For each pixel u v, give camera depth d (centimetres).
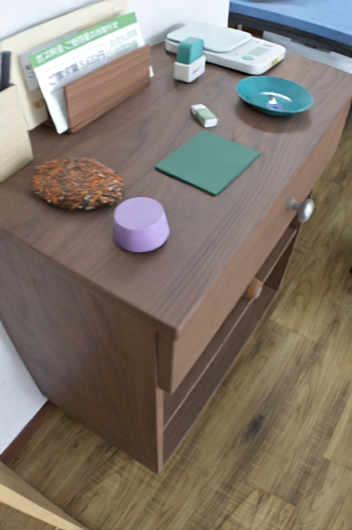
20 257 44.8
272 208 44.0
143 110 55.1
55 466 94.1
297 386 110.0
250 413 105.0
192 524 86.7
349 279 134.4
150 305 35.0
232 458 97.3
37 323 57.5
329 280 133.8
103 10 52.6
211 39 66.5
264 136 51.9
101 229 40.4
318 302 128.1
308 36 92.8
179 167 46.4
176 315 34.5
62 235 39.8
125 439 77.2
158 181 45.3
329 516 87.2
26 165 46.8
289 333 120.8
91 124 52.6
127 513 87.9
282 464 96.3
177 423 91.4
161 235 38.1
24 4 44.2
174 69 60.1
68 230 40.3
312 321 123.6
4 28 43.9
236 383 110.4
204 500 90.5
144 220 37.2
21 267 46.6
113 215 41.7
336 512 87.8
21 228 40.3
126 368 49.0
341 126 72.3
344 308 126.9
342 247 143.5
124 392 56.0
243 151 48.8
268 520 87.3
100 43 51.0
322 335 120.5
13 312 61.2
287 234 95.8
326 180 167.6
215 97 58.2
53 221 41.0
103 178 42.5
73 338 52.6
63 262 37.7
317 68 68.0
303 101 56.1
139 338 41.0
